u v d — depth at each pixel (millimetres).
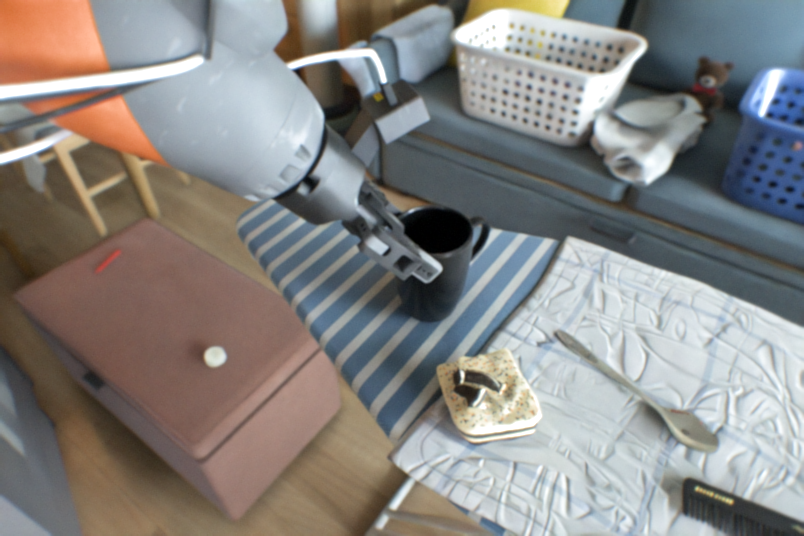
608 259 650
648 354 547
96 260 1396
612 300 602
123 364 1155
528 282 624
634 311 590
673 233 1584
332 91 2496
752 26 1702
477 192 1952
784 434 482
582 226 1763
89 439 1461
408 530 1282
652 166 1521
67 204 2237
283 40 2839
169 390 1105
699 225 1520
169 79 295
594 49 1788
